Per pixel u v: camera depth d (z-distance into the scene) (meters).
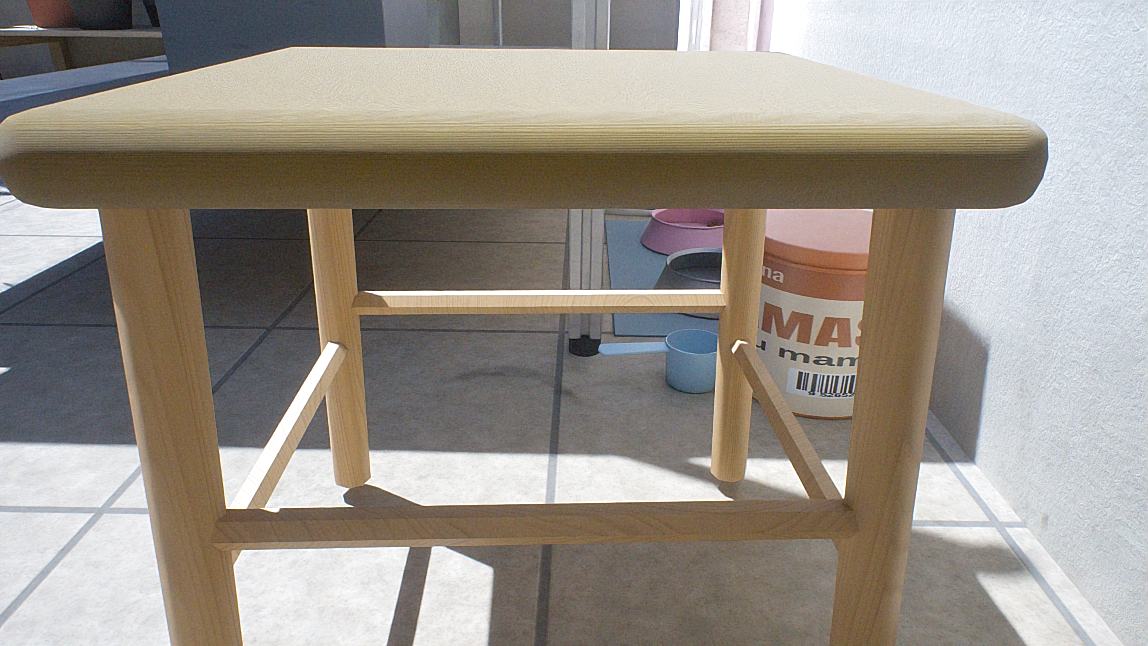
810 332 0.661
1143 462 0.442
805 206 0.236
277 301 0.934
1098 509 0.479
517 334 0.854
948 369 0.677
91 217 1.258
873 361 0.278
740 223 0.486
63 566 0.506
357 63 0.364
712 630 0.462
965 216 0.651
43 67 2.831
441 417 0.687
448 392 0.730
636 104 0.246
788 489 0.594
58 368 0.766
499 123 0.223
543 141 0.222
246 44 1.137
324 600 0.481
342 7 1.113
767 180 0.228
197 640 0.302
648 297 0.516
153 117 0.220
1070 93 0.513
